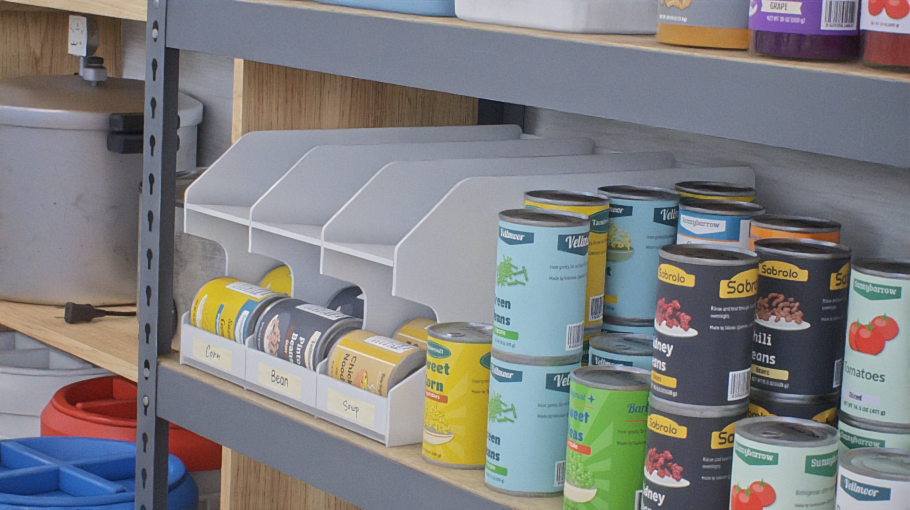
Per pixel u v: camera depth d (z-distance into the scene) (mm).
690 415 1548
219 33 2005
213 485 2633
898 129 1334
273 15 1925
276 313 2015
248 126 2240
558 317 1689
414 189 1963
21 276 2785
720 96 1463
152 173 2122
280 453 1959
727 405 1549
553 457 1710
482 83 1679
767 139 1428
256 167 2153
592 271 1820
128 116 2722
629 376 1663
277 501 2339
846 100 1369
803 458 1472
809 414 1601
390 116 2348
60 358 2944
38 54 3082
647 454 1582
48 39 3088
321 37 1863
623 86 1544
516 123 2383
